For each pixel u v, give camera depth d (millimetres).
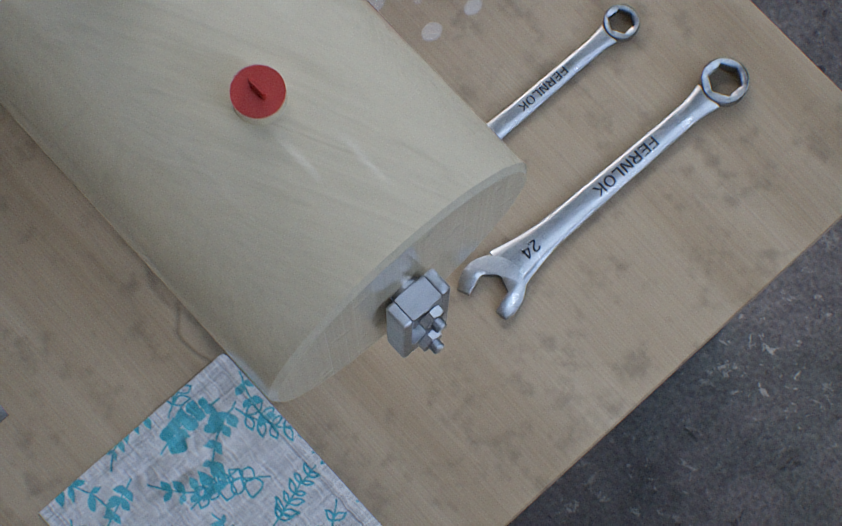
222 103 1188
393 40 1250
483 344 1551
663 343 1552
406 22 1607
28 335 1552
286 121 1184
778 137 1588
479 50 1602
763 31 1606
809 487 2307
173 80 1194
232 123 1186
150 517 1521
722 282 1562
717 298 1559
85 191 1267
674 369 1549
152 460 1530
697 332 1554
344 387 1544
